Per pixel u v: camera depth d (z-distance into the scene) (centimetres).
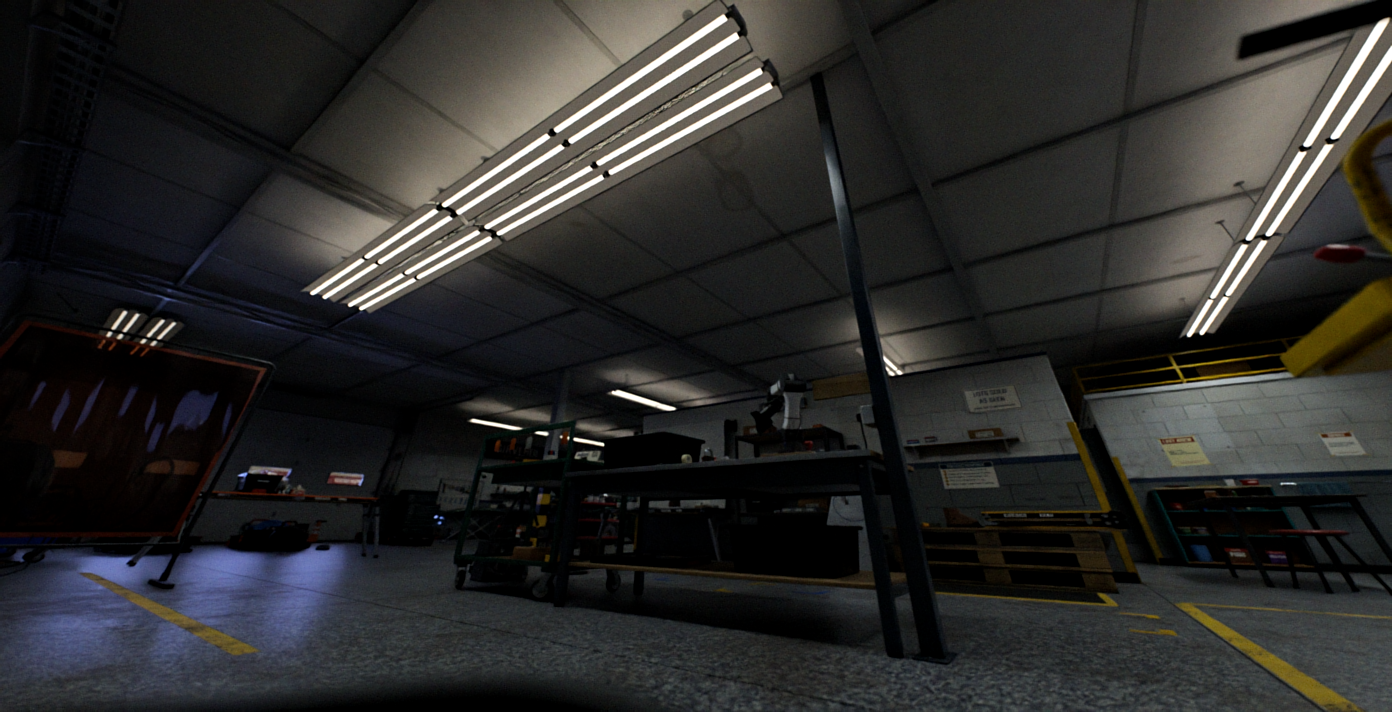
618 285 528.0
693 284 524.2
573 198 330.3
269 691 13.4
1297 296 537.2
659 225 421.9
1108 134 320.1
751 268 490.5
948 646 144.5
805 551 167.5
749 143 330.6
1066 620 188.1
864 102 297.9
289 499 450.5
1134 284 511.9
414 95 295.8
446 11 247.5
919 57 269.1
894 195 380.8
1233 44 260.1
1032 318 600.0
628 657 128.9
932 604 135.4
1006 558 329.4
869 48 243.3
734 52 226.3
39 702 92.9
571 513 226.9
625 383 891.8
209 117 304.2
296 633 152.8
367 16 250.3
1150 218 400.8
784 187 373.1
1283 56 266.4
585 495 930.9
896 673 117.1
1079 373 808.6
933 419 441.9
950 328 632.4
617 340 685.0
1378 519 435.2
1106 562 276.4
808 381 857.3
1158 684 110.7
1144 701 99.6
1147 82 282.7
